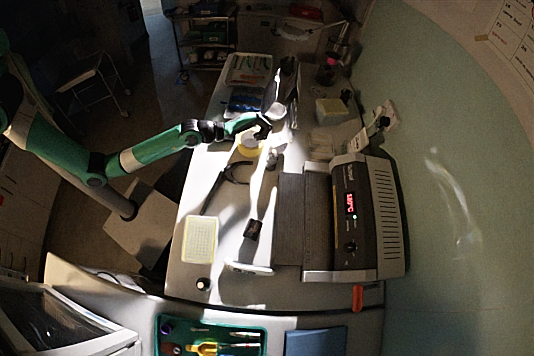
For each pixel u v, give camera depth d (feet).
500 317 0.340
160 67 7.716
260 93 2.902
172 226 3.847
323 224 1.972
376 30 2.220
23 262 2.546
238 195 2.211
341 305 1.750
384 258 1.514
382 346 1.474
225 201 2.170
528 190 0.384
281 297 1.775
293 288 1.821
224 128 1.943
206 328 1.568
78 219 4.505
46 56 4.749
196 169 2.310
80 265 2.084
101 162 1.719
